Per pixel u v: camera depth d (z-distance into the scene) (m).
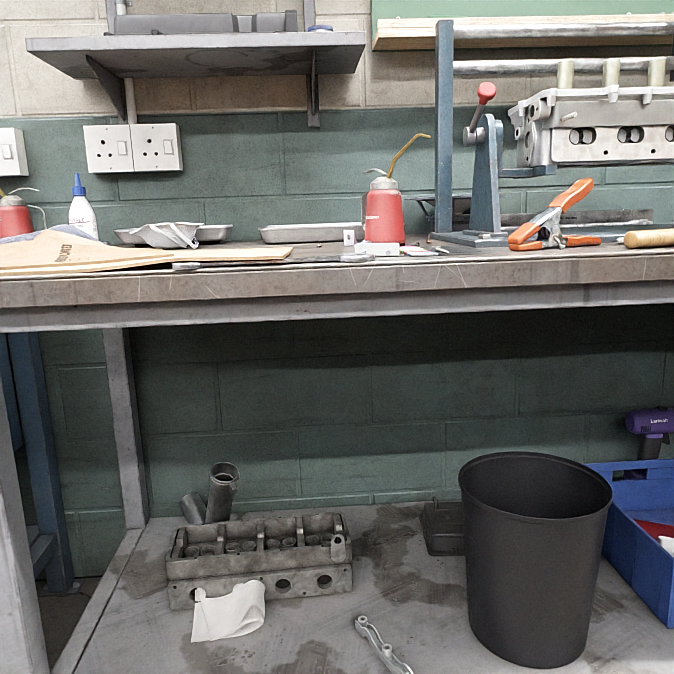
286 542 1.260
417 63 1.354
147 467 1.528
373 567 1.285
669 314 1.524
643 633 1.062
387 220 1.042
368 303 0.787
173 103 1.340
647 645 1.033
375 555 1.329
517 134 1.028
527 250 0.807
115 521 1.553
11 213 1.274
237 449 1.530
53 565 1.492
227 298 0.730
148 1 1.292
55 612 1.443
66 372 1.458
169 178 1.374
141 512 1.476
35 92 1.317
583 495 1.078
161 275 0.719
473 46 1.311
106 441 1.504
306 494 1.570
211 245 1.237
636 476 1.491
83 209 1.263
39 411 1.404
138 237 1.215
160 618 1.146
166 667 1.021
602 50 1.373
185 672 1.009
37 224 1.379
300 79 1.346
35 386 1.390
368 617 1.128
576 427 1.577
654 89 0.900
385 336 1.489
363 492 1.582
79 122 1.336
